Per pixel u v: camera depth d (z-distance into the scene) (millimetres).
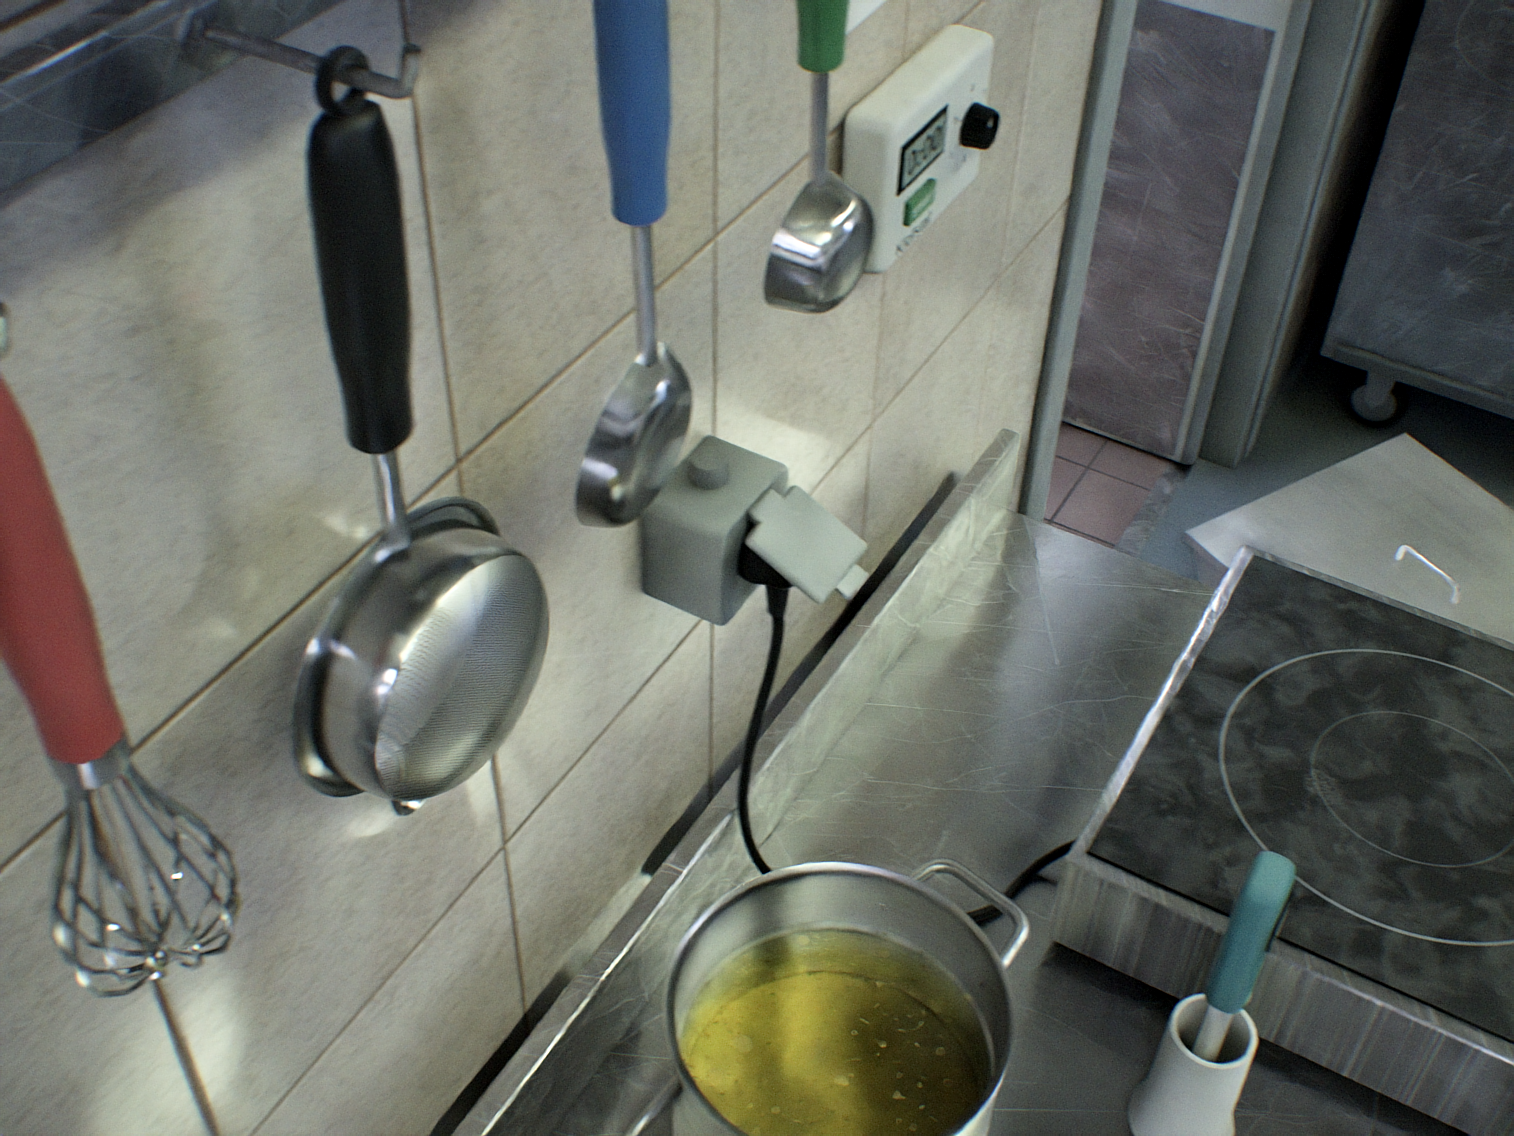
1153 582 1387
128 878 516
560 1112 1021
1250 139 2463
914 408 1281
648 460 737
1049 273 1469
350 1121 892
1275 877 874
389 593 618
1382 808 1099
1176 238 2615
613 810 1051
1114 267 2699
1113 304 2741
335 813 768
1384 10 2534
